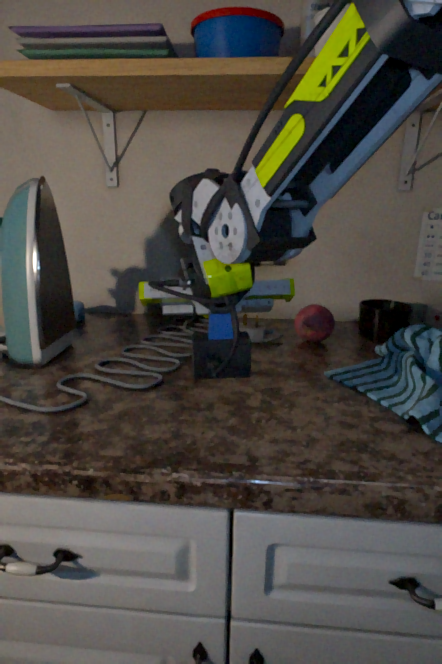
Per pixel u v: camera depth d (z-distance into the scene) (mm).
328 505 404
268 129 858
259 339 798
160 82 661
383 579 429
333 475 410
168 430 487
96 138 812
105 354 725
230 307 450
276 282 514
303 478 406
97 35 665
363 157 302
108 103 808
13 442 458
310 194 343
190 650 481
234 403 555
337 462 431
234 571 443
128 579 465
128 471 417
